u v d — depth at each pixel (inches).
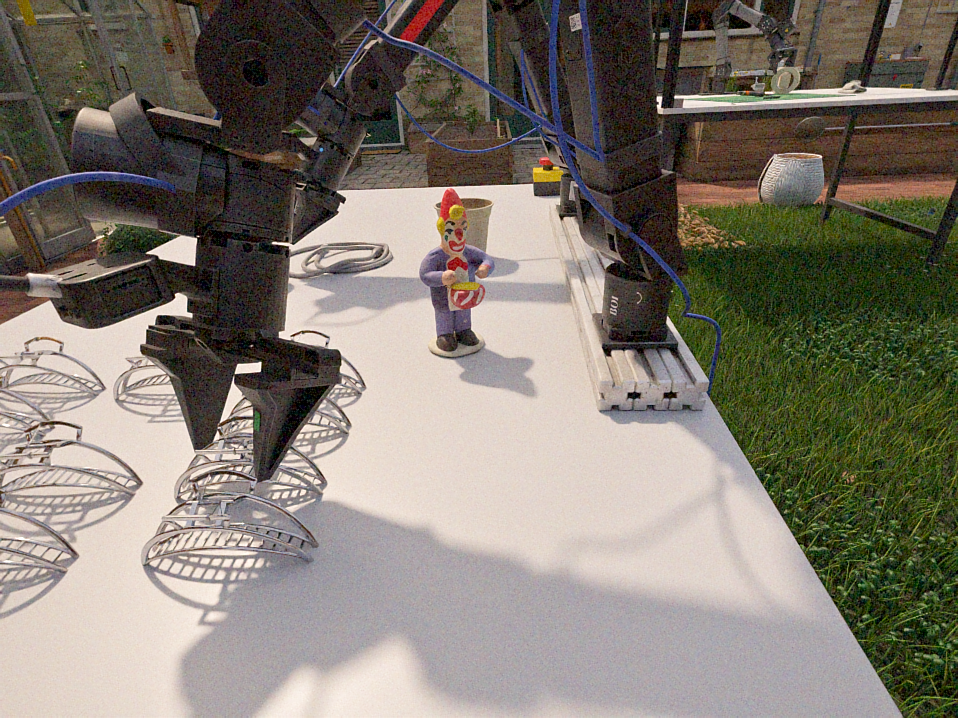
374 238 37.95
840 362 67.92
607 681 9.85
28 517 12.65
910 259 102.85
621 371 17.55
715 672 9.92
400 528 13.42
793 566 11.92
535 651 10.42
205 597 11.85
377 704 9.66
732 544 12.53
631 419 17.15
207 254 12.52
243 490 14.92
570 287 26.45
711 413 17.25
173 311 27.15
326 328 24.48
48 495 15.09
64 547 12.90
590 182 16.90
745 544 12.51
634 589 11.56
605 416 17.35
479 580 11.94
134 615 11.52
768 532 12.80
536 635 10.72
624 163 15.47
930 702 34.71
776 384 69.52
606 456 15.56
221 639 10.93
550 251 33.46
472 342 21.66
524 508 13.85
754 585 11.53
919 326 79.65
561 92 32.28
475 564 12.33
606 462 15.33
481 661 10.29
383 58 27.86
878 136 182.06
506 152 187.38
